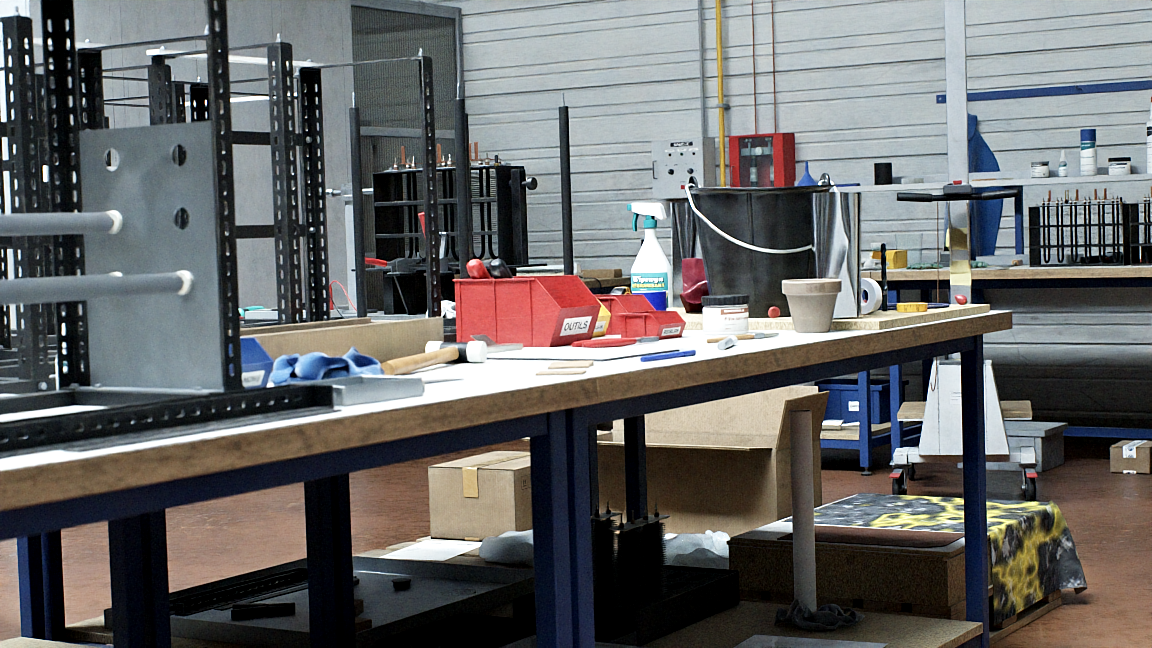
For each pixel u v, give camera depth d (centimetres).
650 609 401.5
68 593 572.4
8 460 185.7
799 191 376.2
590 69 994.4
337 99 892.2
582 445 274.3
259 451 208.9
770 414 547.5
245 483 214.9
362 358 273.2
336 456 228.4
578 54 997.9
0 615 541.6
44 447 193.8
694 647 396.1
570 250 411.5
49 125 246.1
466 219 378.4
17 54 265.8
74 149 247.2
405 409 231.1
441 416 237.2
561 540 269.5
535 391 255.1
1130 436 787.0
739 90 947.4
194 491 208.0
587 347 327.8
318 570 379.7
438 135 1018.5
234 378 232.8
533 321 336.9
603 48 989.3
